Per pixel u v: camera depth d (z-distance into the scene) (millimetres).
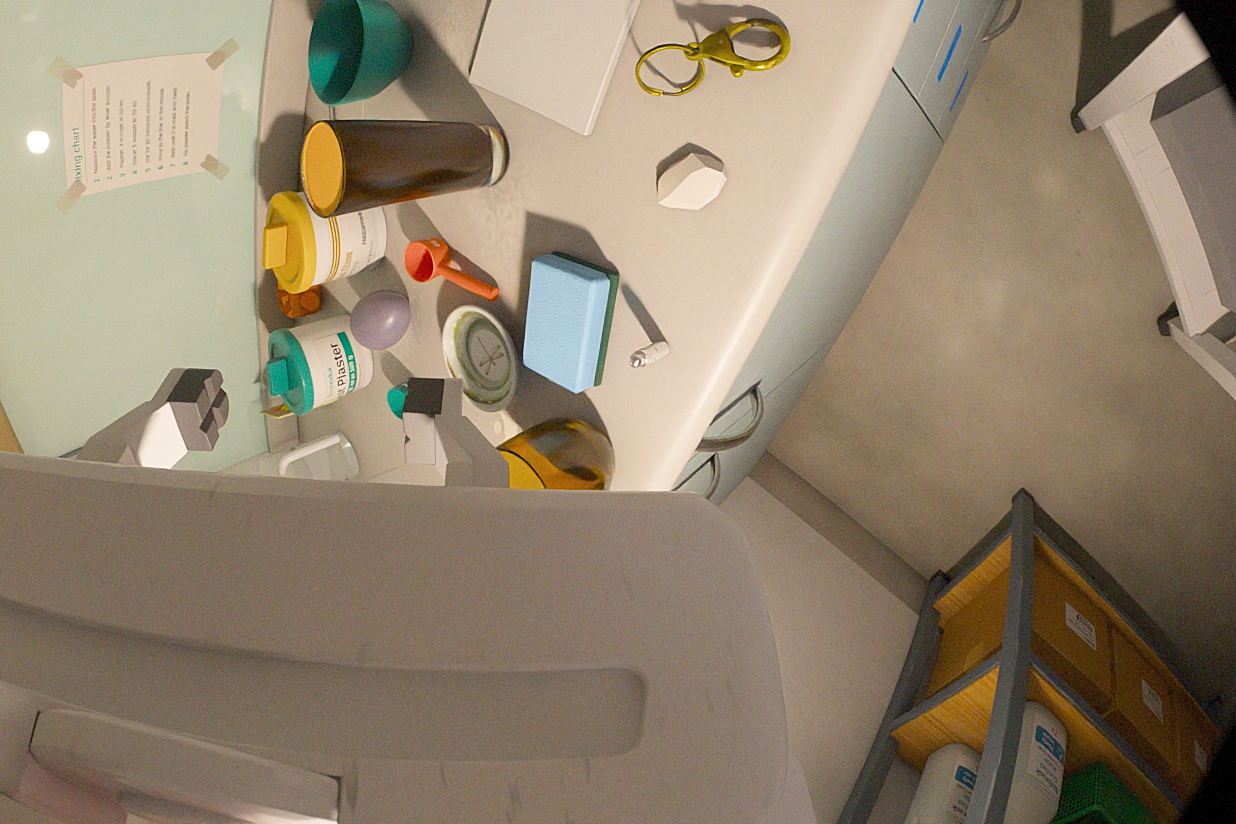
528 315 406
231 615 76
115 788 52
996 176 772
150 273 559
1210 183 333
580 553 98
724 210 310
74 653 64
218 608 76
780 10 237
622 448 432
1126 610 773
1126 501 748
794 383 849
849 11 214
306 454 682
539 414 482
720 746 72
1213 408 565
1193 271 441
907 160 526
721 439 490
